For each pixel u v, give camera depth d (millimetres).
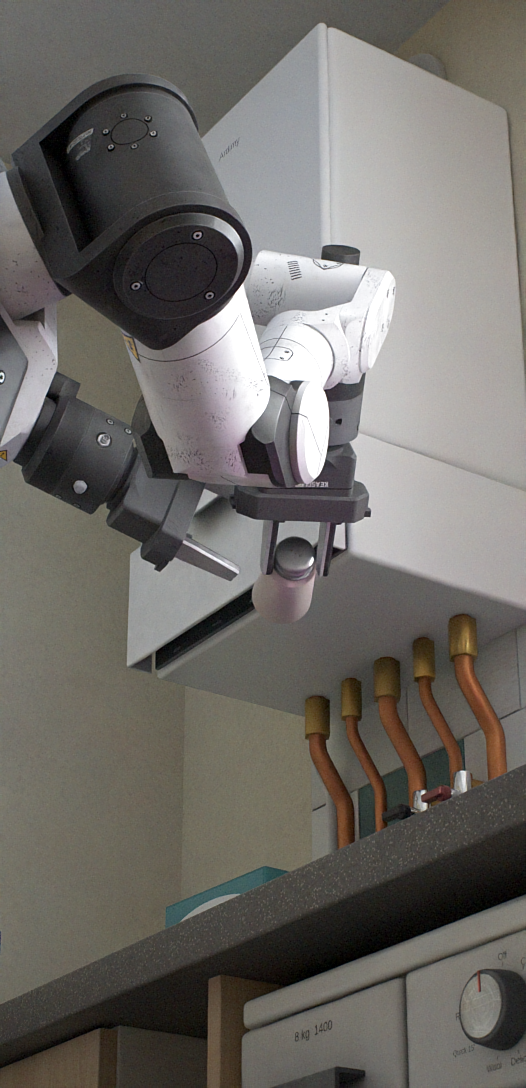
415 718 2412
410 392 2278
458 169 2483
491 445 2322
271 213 2421
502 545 2267
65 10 2811
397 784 2408
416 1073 1338
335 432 1766
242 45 2875
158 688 2890
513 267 2470
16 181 1286
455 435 2293
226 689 2453
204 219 1235
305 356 1634
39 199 1295
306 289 1728
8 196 1280
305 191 2363
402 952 1392
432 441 2268
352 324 1672
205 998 1622
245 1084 1503
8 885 2630
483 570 2234
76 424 1773
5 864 2640
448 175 2467
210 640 2338
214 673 2410
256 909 1476
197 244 1244
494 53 2663
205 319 1356
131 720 2842
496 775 2199
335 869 1405
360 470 2185
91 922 2680
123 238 1232
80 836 2721
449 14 2786
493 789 1282
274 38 2862
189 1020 1685
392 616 2269
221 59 2901
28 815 2688
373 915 1422
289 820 2598
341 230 2317
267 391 1461
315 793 2550
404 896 1383
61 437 1766
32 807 2696
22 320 1317
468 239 2442
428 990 1351
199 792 2807
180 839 2812
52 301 1317
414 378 2291
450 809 1314
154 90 1314
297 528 2157
